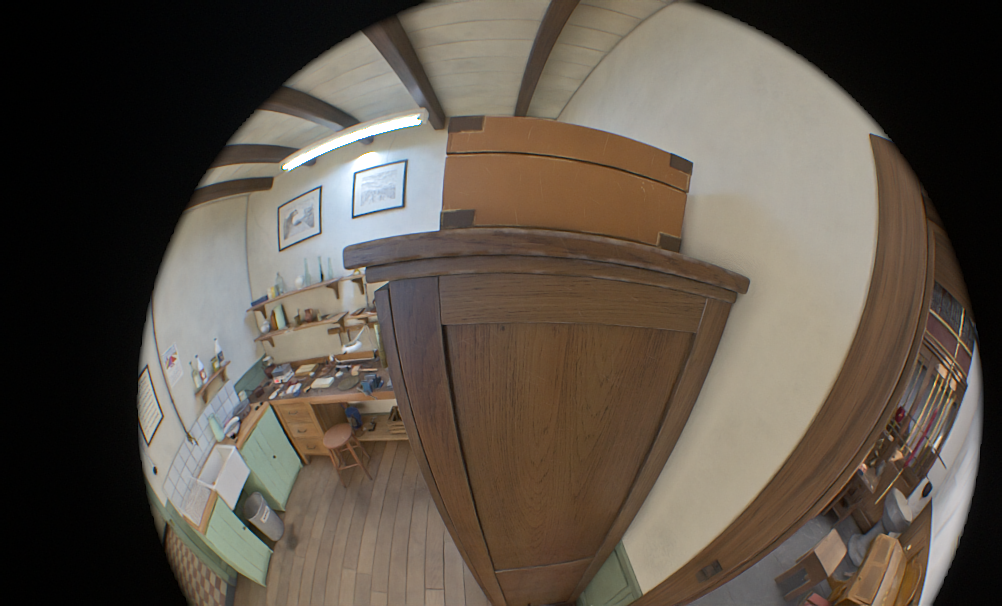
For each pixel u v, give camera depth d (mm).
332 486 1807
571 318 314
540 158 255
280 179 686
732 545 353
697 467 480
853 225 113
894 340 102
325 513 1570
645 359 385
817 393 230
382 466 2138
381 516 1731
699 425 476
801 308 237
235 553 550
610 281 294
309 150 532
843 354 184
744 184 258
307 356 1873
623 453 510
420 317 268
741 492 363
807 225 184
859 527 1632
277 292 1304
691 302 331
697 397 451
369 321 1931
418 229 1612
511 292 278
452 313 276
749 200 264
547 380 370
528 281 275
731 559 349
